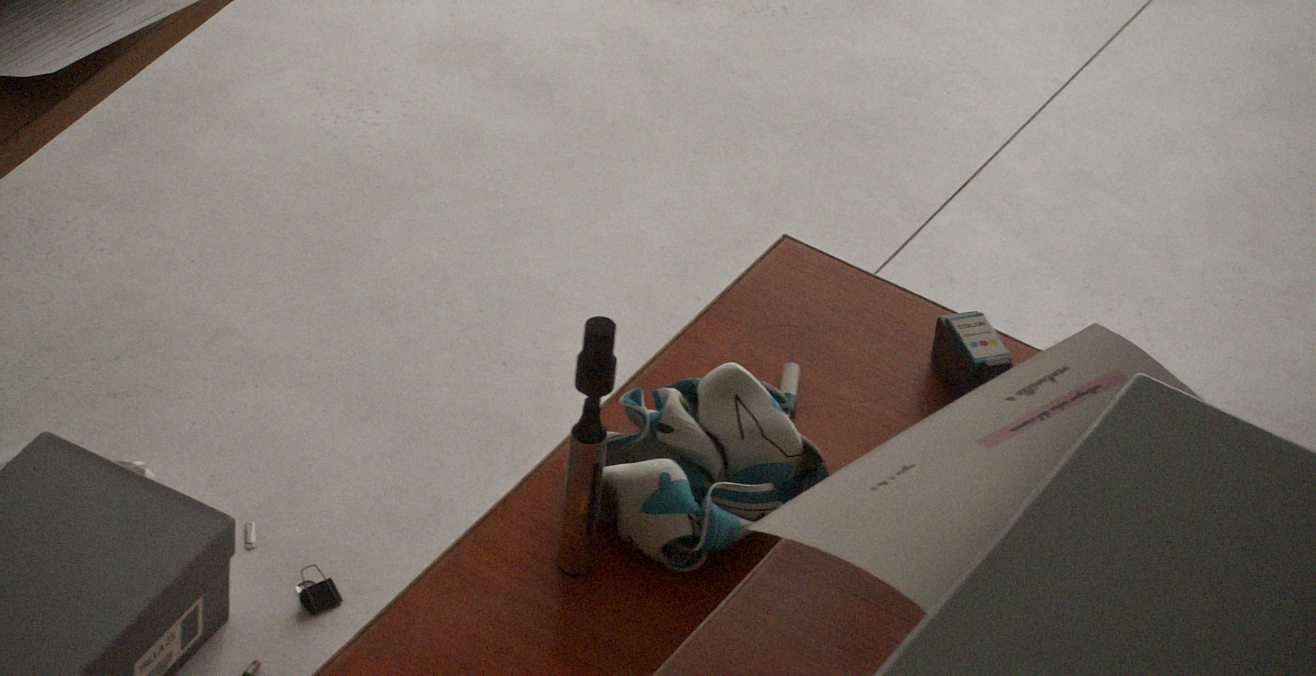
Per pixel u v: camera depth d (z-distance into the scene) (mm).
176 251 3280
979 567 1504
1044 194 3481
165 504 2829
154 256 3271
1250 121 3621
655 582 1887
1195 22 3764
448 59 3574
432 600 1860
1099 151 3551
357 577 2948
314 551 2969
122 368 3137
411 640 1834
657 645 1848
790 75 3607
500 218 3366
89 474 2849
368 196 3375
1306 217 3493
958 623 1474
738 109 3549
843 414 2014
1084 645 1470
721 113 3541
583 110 3523
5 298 3201
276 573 2943
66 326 3177
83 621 2712
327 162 3413
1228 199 3505
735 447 1929
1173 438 1585
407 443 3091
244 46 3560
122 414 3087
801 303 2094
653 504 1875
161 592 2746
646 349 3227
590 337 1782
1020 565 1507
